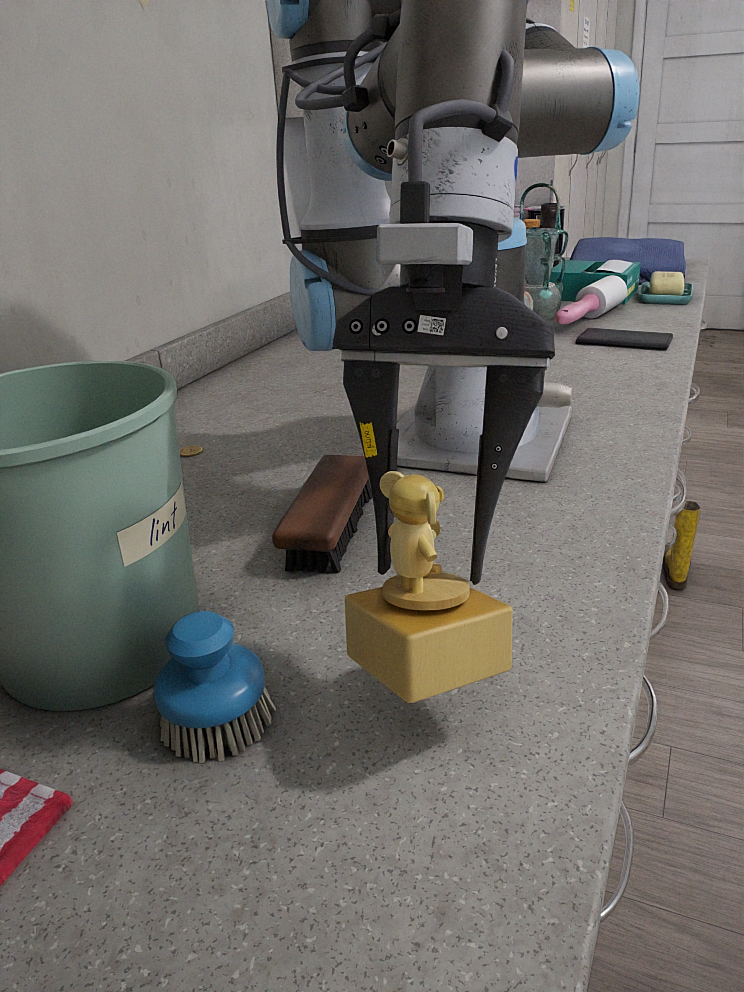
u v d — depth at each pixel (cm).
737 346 407.7
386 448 38.0
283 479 69.8
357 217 59.1
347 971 28.4
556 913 30.0
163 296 94.3
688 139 403.5
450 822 34.4
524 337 34.8
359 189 59.2
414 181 30.6
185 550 44.7
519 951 28.7
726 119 393.1
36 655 40.2
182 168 94.1
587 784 35.9
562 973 27.8
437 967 28.3
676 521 196.4
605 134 46.0
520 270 65.7
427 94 33.6
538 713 40.4
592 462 69.3
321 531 52.9
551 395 69.9
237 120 103.1
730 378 359.8
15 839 34.2
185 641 37.3
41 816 35.4
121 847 34.1
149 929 30.4
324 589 52.7
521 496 63.9
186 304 98.8
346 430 80.2
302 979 28.2
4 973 28.9
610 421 78.2
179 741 38.7
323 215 59.8
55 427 48.3
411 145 30.1
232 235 105.9
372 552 56.9
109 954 29.5
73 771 38.5
